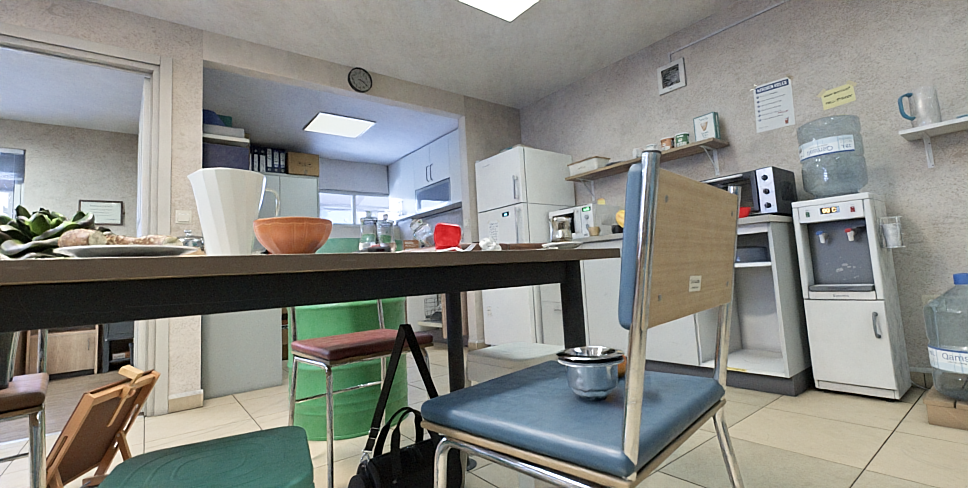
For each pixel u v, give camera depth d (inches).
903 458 57.83
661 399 27.38
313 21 112.22
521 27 120.66
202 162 116.84
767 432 69.02
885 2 91.49
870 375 80.63
